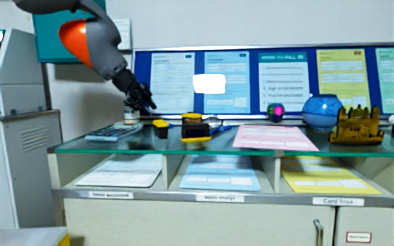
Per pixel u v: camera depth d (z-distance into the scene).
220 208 0.554
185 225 0.569
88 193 0.569
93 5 0.609
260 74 0.986
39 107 1.042
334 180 0.598
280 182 0.598
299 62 0.981
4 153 0.855
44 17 0.942
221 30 1.019
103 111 1.125
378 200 0.514
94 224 0.589
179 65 1.023
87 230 0.594
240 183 0.581
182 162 0.759
